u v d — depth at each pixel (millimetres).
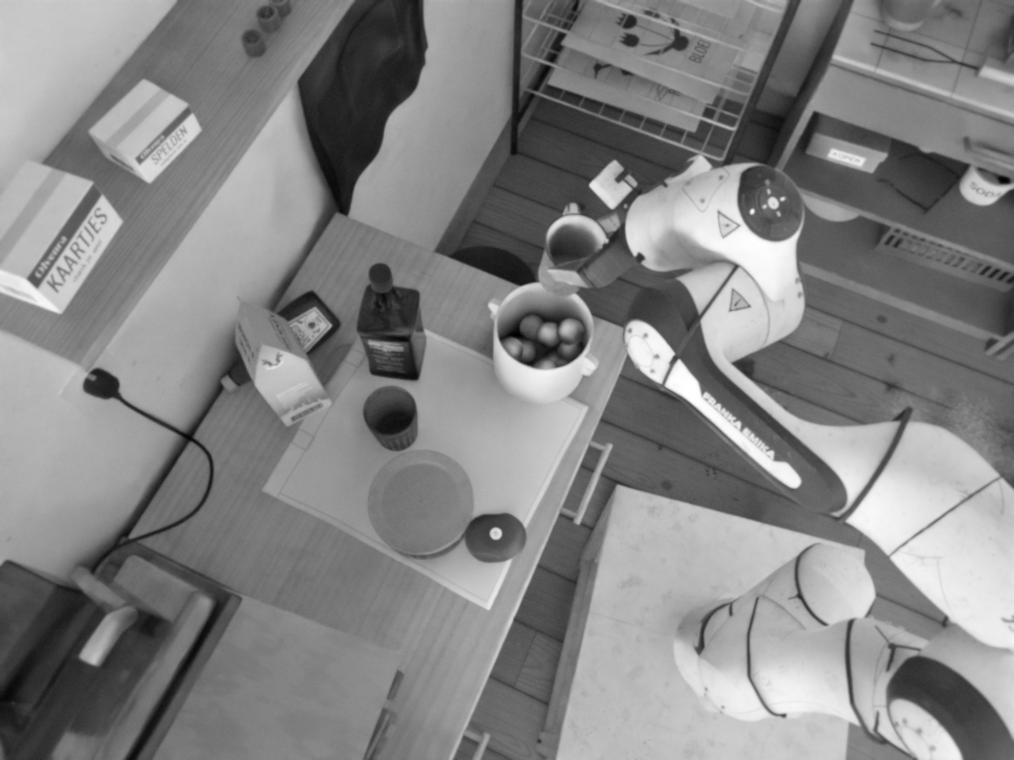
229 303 1302
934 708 647
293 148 1298
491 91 2138
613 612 1341
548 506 1273
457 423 1324
